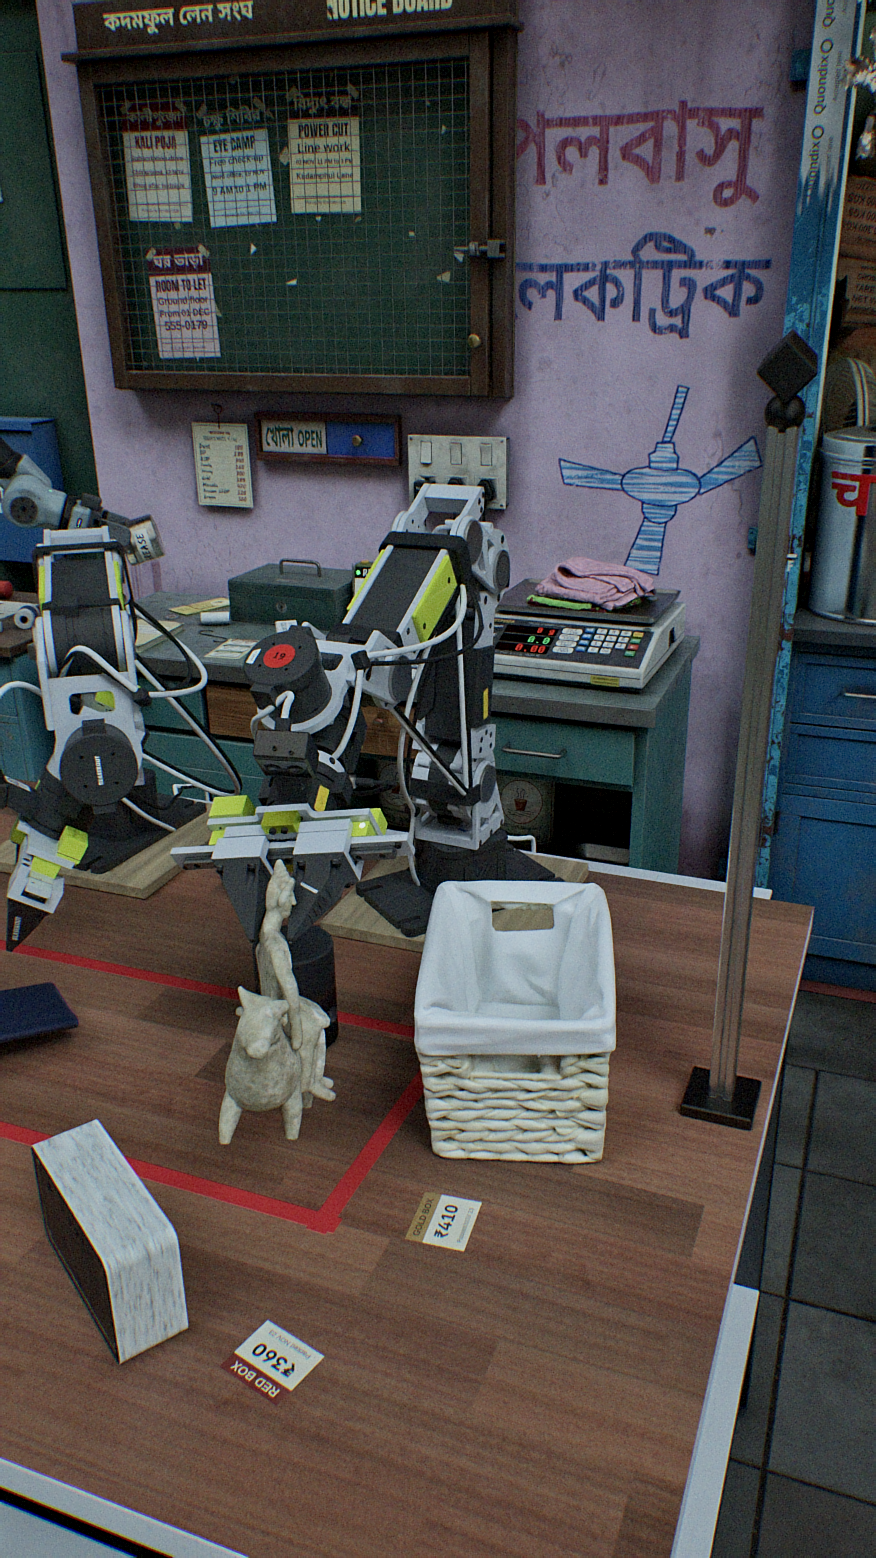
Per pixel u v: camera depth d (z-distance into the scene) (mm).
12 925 1027
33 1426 758
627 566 2389
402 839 918
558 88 2122
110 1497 713
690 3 2007
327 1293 852
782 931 1314
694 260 2144
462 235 2256
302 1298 848
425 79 2133
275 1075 851
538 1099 952
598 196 2163
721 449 2247
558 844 2447
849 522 2287
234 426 2564
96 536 1230
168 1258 789
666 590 2265
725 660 2391
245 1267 876
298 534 2622
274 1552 681
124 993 1216
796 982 1219
